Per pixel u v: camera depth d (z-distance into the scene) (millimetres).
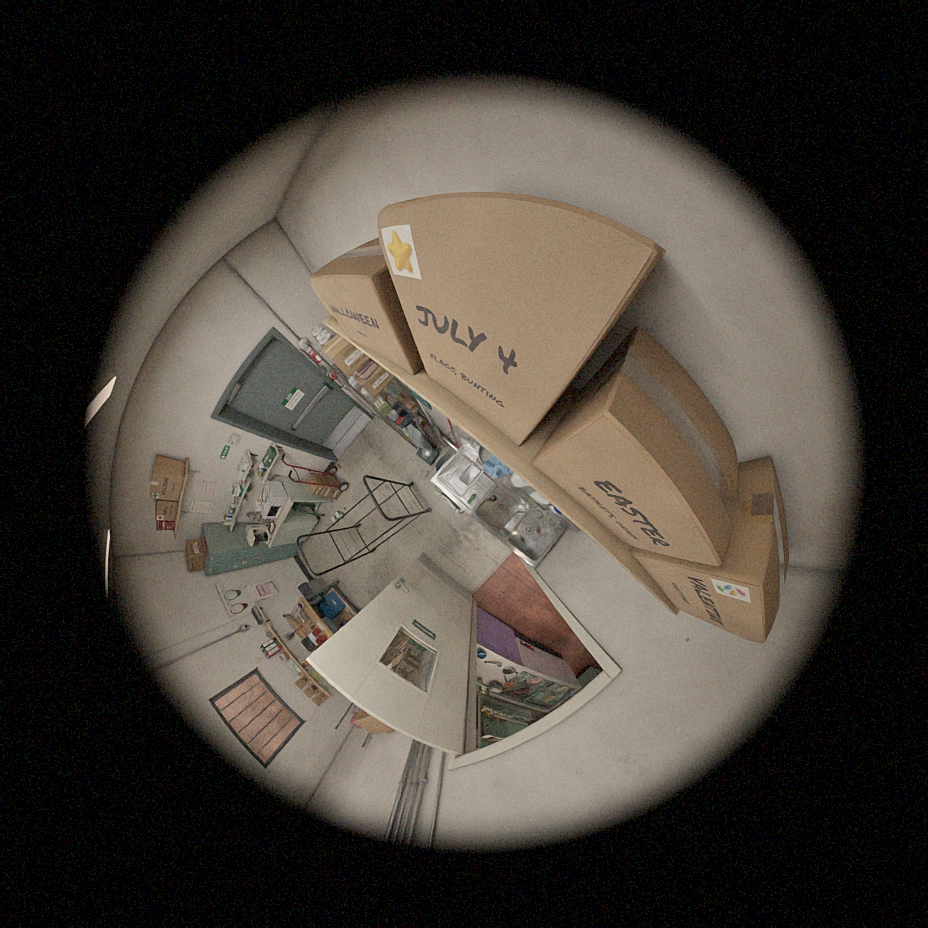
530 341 141
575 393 405
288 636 964
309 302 858
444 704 481
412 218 69
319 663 334
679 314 110
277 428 1504
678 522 132
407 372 419
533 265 75
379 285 176
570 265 62
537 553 1617
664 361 153
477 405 354
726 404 120
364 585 2210
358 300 220
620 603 546
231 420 779
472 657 1066
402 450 2699
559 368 143
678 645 184
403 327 277
